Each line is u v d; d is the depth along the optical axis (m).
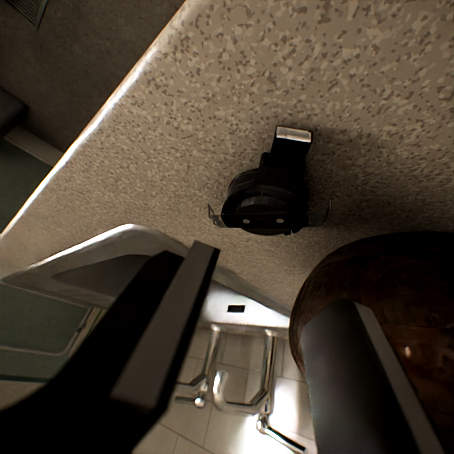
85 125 1.214
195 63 0.079
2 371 1.053
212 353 0.613
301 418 0.490
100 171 0.142
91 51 0.889
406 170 0.101
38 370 1.142
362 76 0.074
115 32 0.819
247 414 0.418
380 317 0.088
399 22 0.062
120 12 0.766
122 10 0.760
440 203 0.114
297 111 0.087
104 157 0.130
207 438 0.586
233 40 0.072
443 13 0.059
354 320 0.054
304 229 0.156
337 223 0.143
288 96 0.083
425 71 0.070
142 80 0.088
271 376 0.489
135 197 0.160
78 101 1.095
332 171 0.109
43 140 1.373
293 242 0.174
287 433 0.490
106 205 0.177
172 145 0.113
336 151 0.099
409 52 0.066
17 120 1.163
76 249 0.278
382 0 0.059
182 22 0.071
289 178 0.101
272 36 0.069
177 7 0.728
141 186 0.148
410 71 0.070
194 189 0.140
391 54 0.068
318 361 0.058
